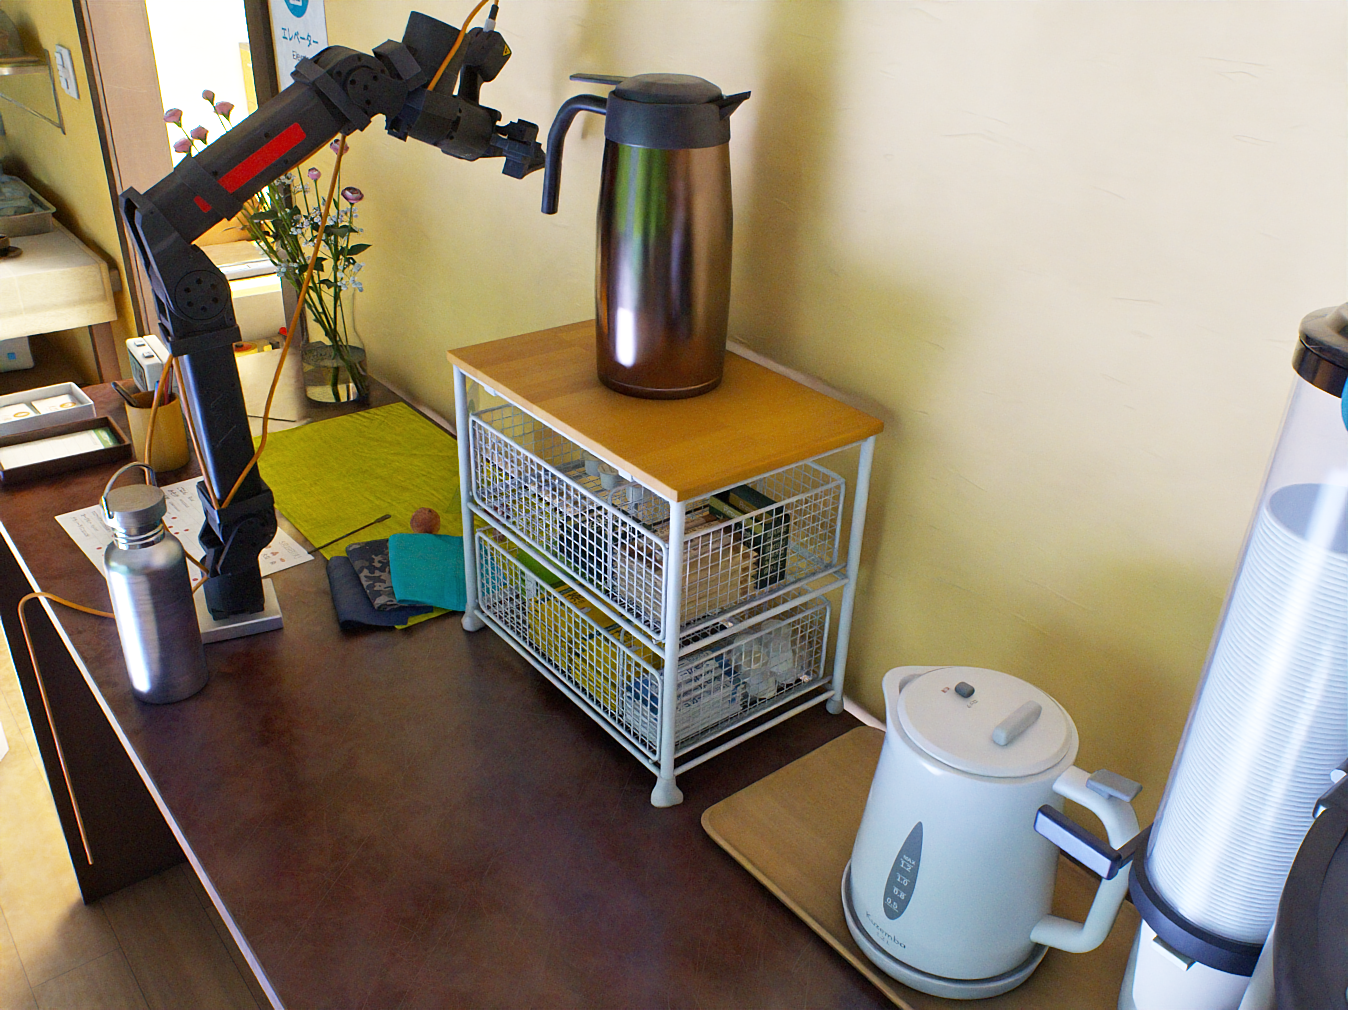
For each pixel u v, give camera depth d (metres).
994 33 0.877
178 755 1.100
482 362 1.129
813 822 1.045
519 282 1.527
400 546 1.398
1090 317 0.880
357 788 1.070
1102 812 0.787
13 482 1.559
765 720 1.180
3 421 1.706
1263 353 0.785
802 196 1.081
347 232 1.634
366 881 0.972
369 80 1.108
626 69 1.231
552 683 1.220
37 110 3.424
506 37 1.392
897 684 0.889
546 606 1.162
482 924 0.937
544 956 0.912
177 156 6.259
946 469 1.035
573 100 1.010
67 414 1.721
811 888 0.976
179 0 5.967
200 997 2.030
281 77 1.948
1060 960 0.920
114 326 3.419
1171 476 0.864
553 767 1.105
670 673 0.999
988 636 1.051
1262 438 0.801
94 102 2.858
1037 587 0.992
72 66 2.966
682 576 0.989
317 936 0.920
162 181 1.087
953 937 0.854
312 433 1.731
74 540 1.435
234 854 0.993
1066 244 0.879
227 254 3.524
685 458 0.959
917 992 0.888
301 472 1.619
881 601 1.150
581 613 1.105
